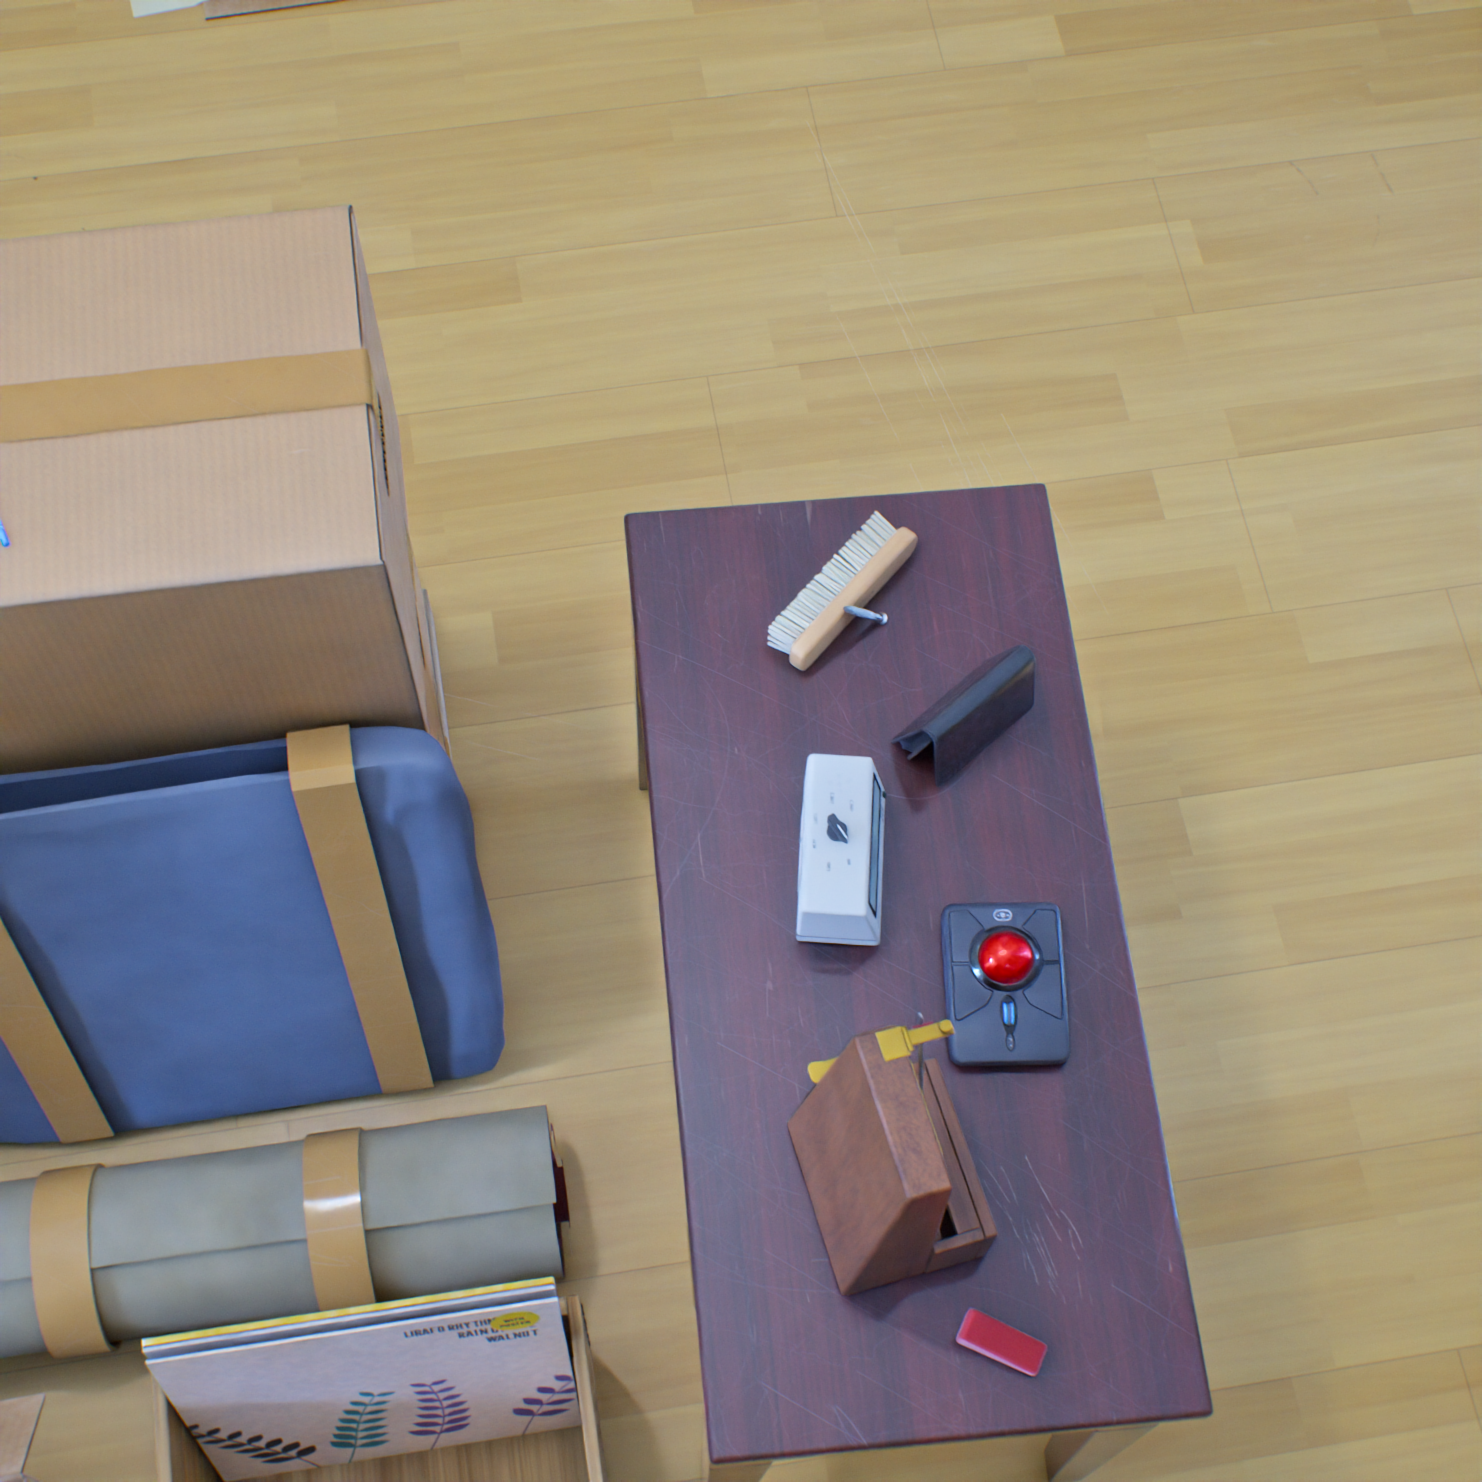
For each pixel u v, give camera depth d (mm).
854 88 2659
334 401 1593
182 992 1930
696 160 2610
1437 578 2401
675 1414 2027
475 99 2640
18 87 2634
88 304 1624
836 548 1838
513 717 2310
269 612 1580
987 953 1656
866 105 2649
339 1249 1941
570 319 2515
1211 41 2700
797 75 2665
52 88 2634
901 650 1801
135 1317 1947
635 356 2496
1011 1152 1633
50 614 1541
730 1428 1549
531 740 2300
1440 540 2420
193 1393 1780
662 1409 2028
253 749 1734
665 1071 2158
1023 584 1828
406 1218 1949
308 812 1740
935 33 2696
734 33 2690
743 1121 1639
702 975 1684
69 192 2573
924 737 1721
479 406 2465
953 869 1724
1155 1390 1565
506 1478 1980
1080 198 2599
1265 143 2638
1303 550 2411
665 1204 2105
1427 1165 2136
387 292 2525
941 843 1732
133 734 1723
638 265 2547
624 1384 2037
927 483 2436
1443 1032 2191
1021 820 1742
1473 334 2532
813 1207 1614
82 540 1544
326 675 1679
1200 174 2617
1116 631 2366
